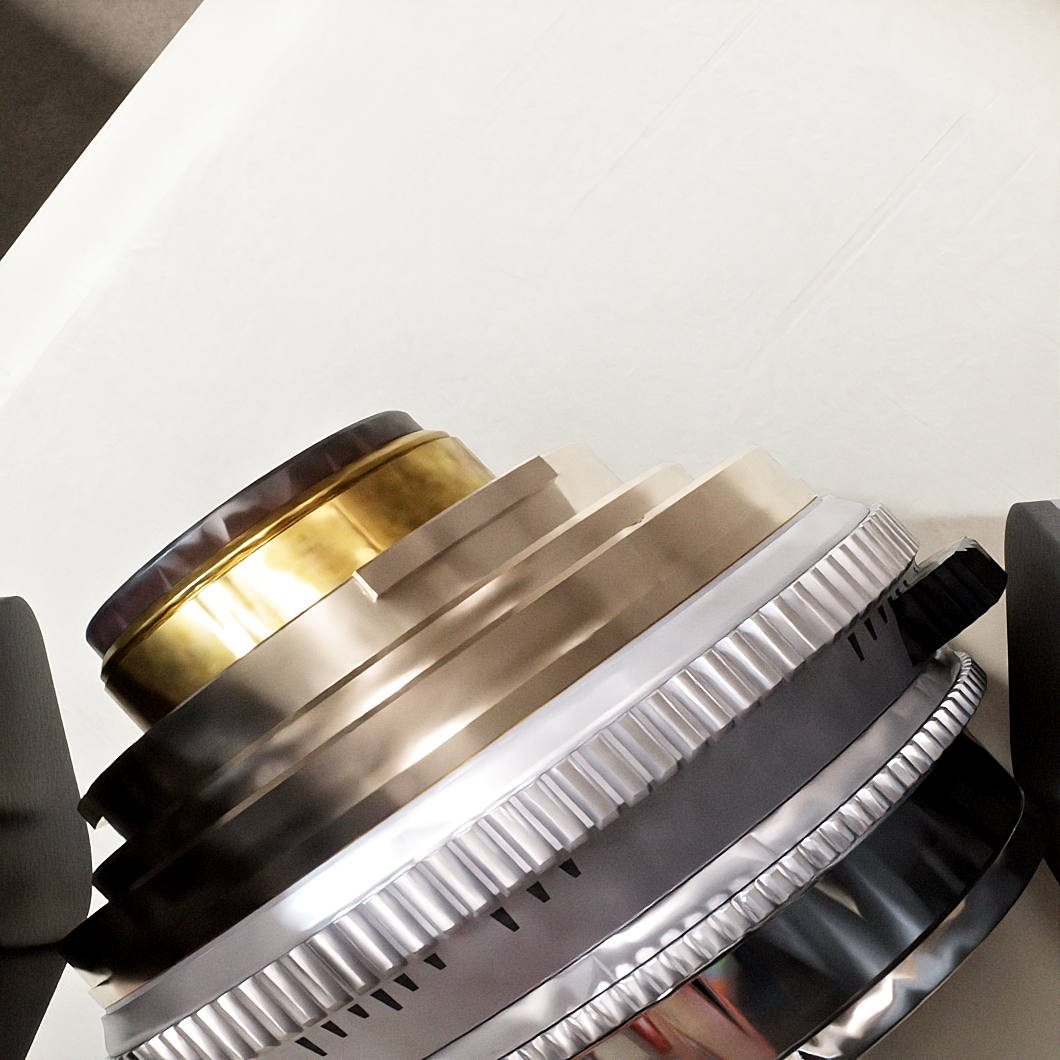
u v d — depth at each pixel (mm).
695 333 125
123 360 136
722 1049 83
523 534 93
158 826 90
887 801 86
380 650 87
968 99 119
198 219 133
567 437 129
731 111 122
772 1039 84
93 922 90
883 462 124
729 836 82
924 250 121
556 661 83
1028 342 120
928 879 88
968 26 119
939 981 86
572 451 100
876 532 94
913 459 123
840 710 86
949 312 121
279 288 132
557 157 126
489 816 80
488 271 128
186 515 137
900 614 92
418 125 128
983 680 98
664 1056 84
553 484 97
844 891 86
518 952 81
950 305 121
